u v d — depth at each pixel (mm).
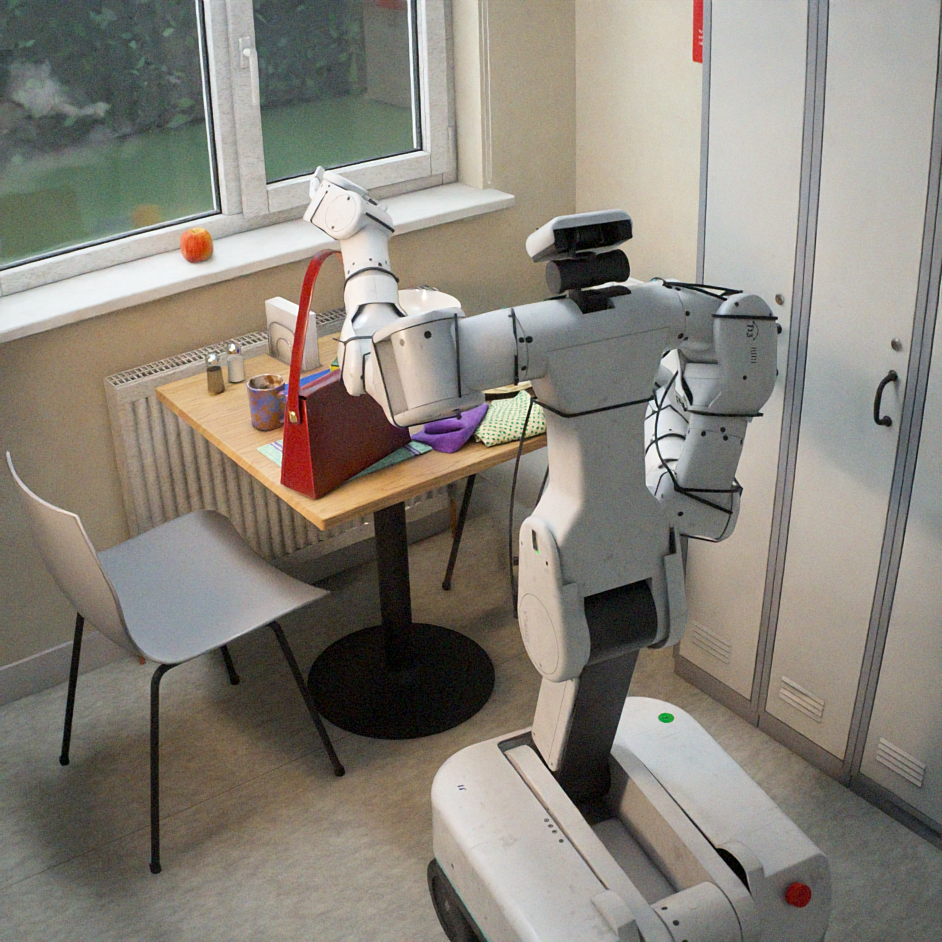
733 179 2316
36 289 2691
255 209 2940
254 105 2830
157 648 2337
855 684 2457
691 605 2820
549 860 1946
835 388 2274
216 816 2578
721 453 1811
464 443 2426
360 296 2003
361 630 3150
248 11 2724
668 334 1750
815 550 2444
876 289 2121
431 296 2919
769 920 1885
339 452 2271
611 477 1785
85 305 2582
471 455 2382
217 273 2740
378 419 2336
